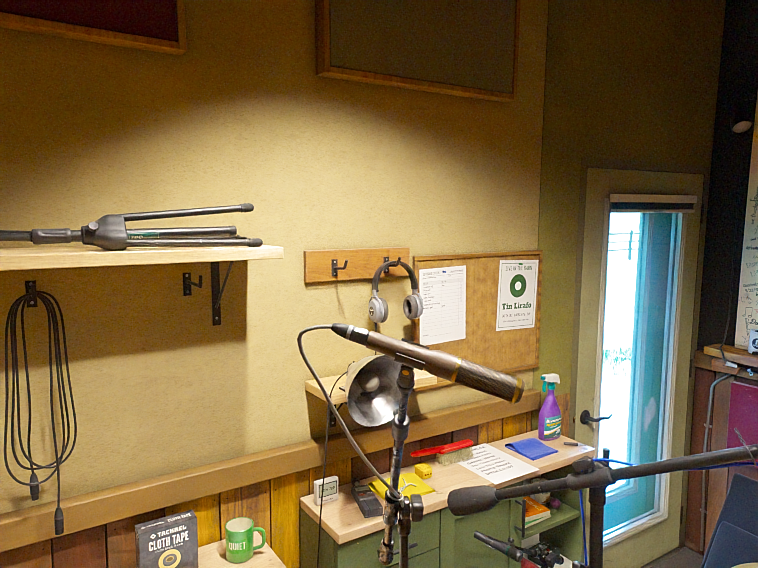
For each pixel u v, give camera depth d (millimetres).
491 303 2279
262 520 1849
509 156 2258
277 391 1830
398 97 1955
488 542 1856
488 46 2069
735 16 2969
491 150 2205
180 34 1508
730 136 3018
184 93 1584
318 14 1743
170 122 1573
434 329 2135
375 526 1752
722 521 2842
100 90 1476
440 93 2046
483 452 2256
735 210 3019
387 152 1955
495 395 730
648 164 2733
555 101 2357
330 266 1863
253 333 1765
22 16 1327
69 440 1525
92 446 1556
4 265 1188
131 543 1638
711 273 3138
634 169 2681
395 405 1681
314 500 1854
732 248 3043
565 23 2338
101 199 1503
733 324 3064
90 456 1556
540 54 2287
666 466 1202
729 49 3000
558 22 2316
